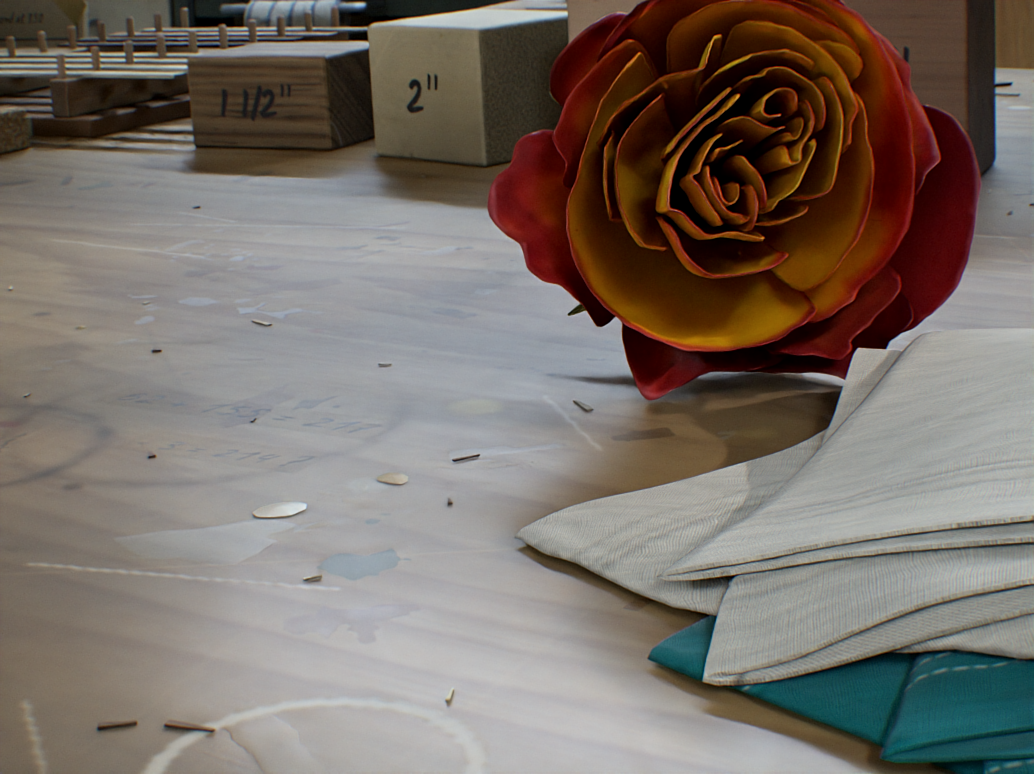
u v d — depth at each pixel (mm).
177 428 392
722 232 398
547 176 399
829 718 243
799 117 373
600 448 364
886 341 387
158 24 1023
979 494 267
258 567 313
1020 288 469
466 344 445
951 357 357
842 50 372
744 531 290
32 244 597
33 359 455
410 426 385
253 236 586
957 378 341
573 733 248
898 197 383
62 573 314
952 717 230
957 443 297
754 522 295
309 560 315
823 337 391
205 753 248
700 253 410
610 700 257
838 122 372
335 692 265
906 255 401
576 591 296
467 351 439
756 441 363
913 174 373
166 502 347
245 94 755
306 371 430
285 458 369
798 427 370
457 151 692
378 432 382
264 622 290
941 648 243
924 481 283
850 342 400
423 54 692
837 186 395
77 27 1202
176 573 312
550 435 374
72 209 655
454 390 408
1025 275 482
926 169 379
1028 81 847
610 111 393
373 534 325
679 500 320
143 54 901
